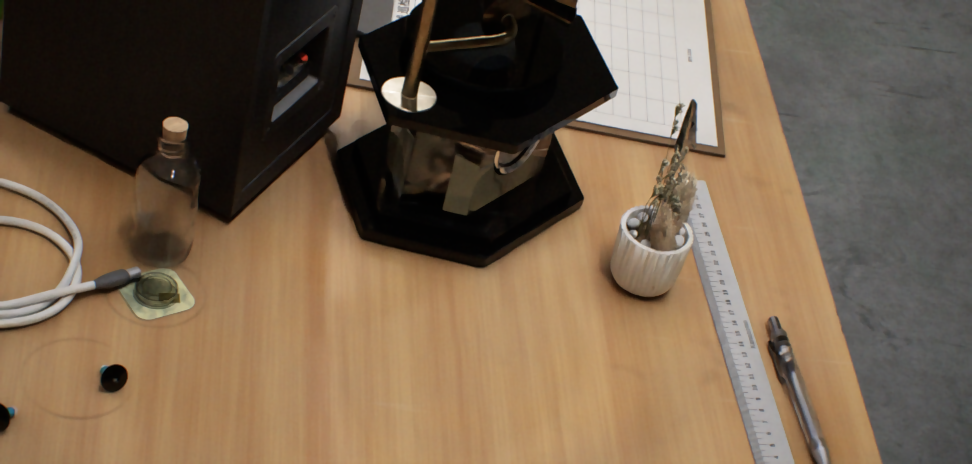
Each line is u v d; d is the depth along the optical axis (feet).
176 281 3.911
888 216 8.804
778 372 4.062
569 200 4.329
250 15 3.737
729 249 4.363
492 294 4.081
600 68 4.190
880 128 9.343
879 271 8.477
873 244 8.618
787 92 9.419
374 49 4.072
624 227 4.097
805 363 4.116
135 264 3.929
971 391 7.983
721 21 5.100
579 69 4.171
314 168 4.283
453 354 3.916
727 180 4.563
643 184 4.484
